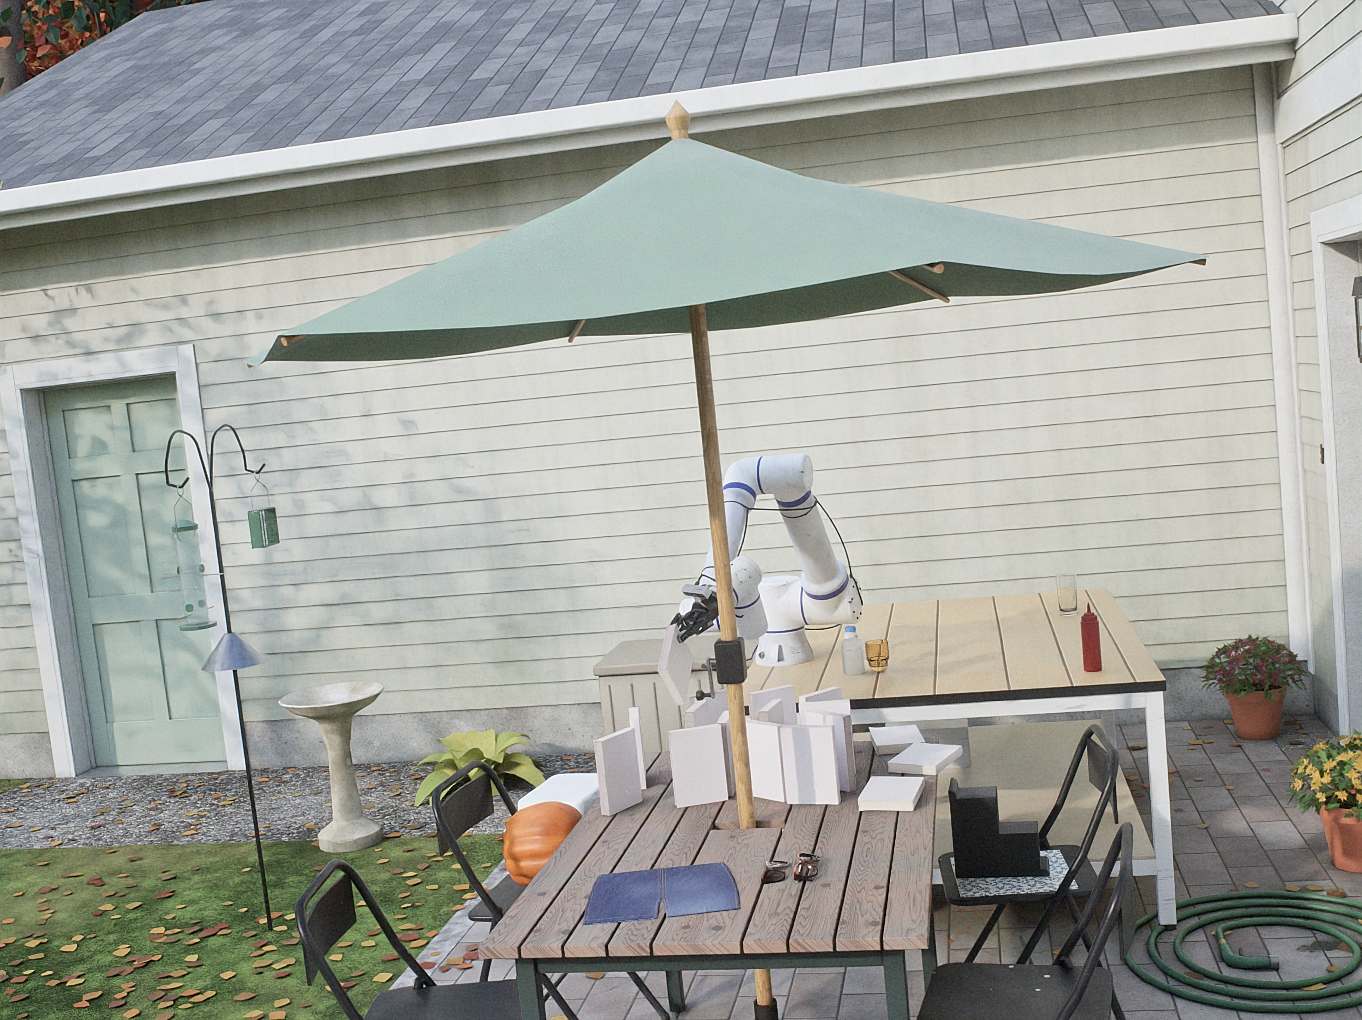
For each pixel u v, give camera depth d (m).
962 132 6.540
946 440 6.710
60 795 7.368
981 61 5.997
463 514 7.172
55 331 7.461
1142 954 4.235
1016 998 3.019
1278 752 6.034
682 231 2.743
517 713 7.245
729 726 3.719
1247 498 6.495
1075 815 4.801
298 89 7.795
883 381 6.729
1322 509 6.082
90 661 7.826
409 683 7.325
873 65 6.296
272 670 7.454
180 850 6.232
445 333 3.845
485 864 5.646
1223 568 6.551
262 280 7.223
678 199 2.948
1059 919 4.558
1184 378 6.485
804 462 4.586
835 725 3.628
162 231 7.295
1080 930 3.140
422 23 8.699
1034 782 5.203
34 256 7.438
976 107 6.516
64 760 7.728
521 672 7.211
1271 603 6.526
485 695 7.260
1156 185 6.416
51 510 7.707
